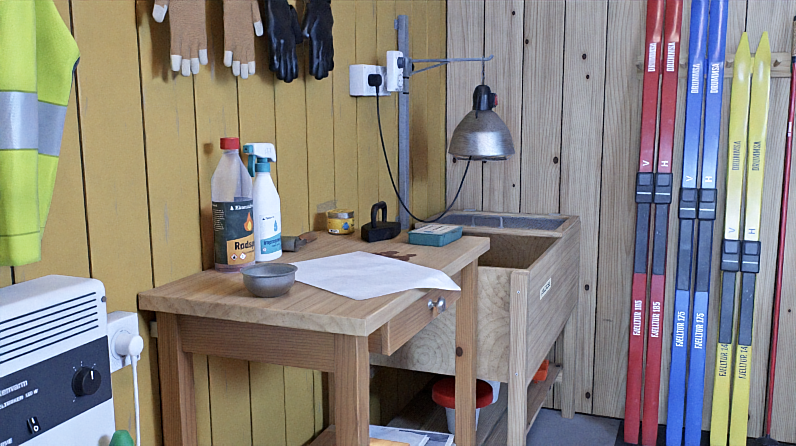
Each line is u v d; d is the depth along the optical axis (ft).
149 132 4.397
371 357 7.014
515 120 9.140
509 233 7.964
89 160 3.978
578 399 9.404
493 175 9.350
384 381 8.046
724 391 8.180
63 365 3.397
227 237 4.786
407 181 8.085
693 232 8.180
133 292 4.349
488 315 6.520
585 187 8.958
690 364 8.292
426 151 8.861
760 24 8.010
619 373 9.161
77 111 3.904
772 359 8.053
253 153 5.032
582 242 9.075
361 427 4.060
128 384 4.354
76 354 3.466
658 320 8.363
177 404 4.467
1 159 3.110
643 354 9.018
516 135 9.165
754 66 7.986
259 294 4.217
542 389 8.449
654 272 8.298
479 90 7.555
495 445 7.095
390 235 5.960
